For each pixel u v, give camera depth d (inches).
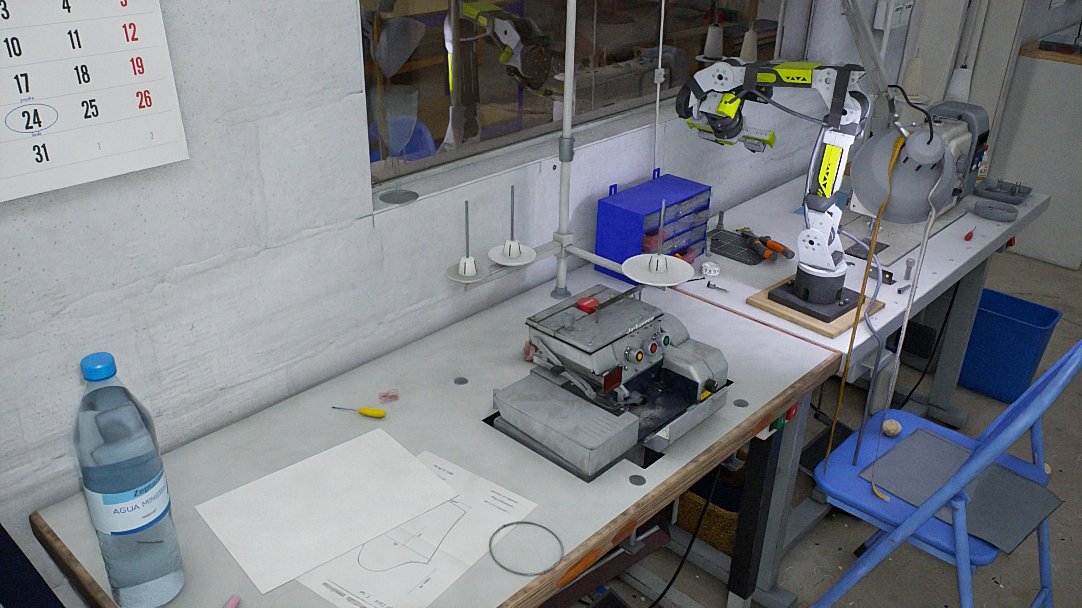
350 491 50.26
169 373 51.97
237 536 46.87
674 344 60.91
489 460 53.07
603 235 74.81
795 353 64.95
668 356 59.45
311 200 55.24
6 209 42.69
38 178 42.20
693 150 85.31
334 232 57.33
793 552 89.74
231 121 49.58
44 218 44.09
